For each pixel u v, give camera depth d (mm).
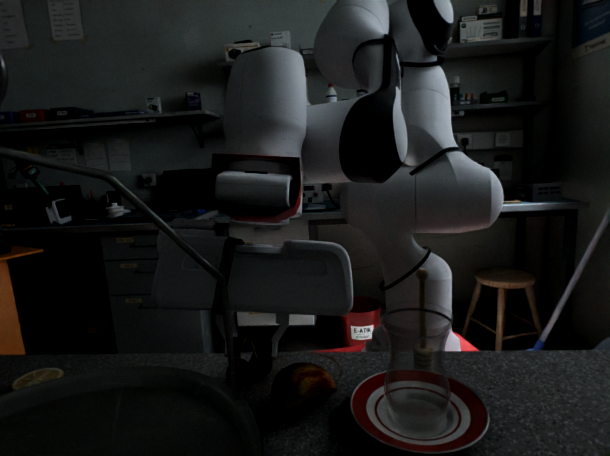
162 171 2635
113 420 355
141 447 319
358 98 447
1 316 1899
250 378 418
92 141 2640
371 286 2651
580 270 1626
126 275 2056
